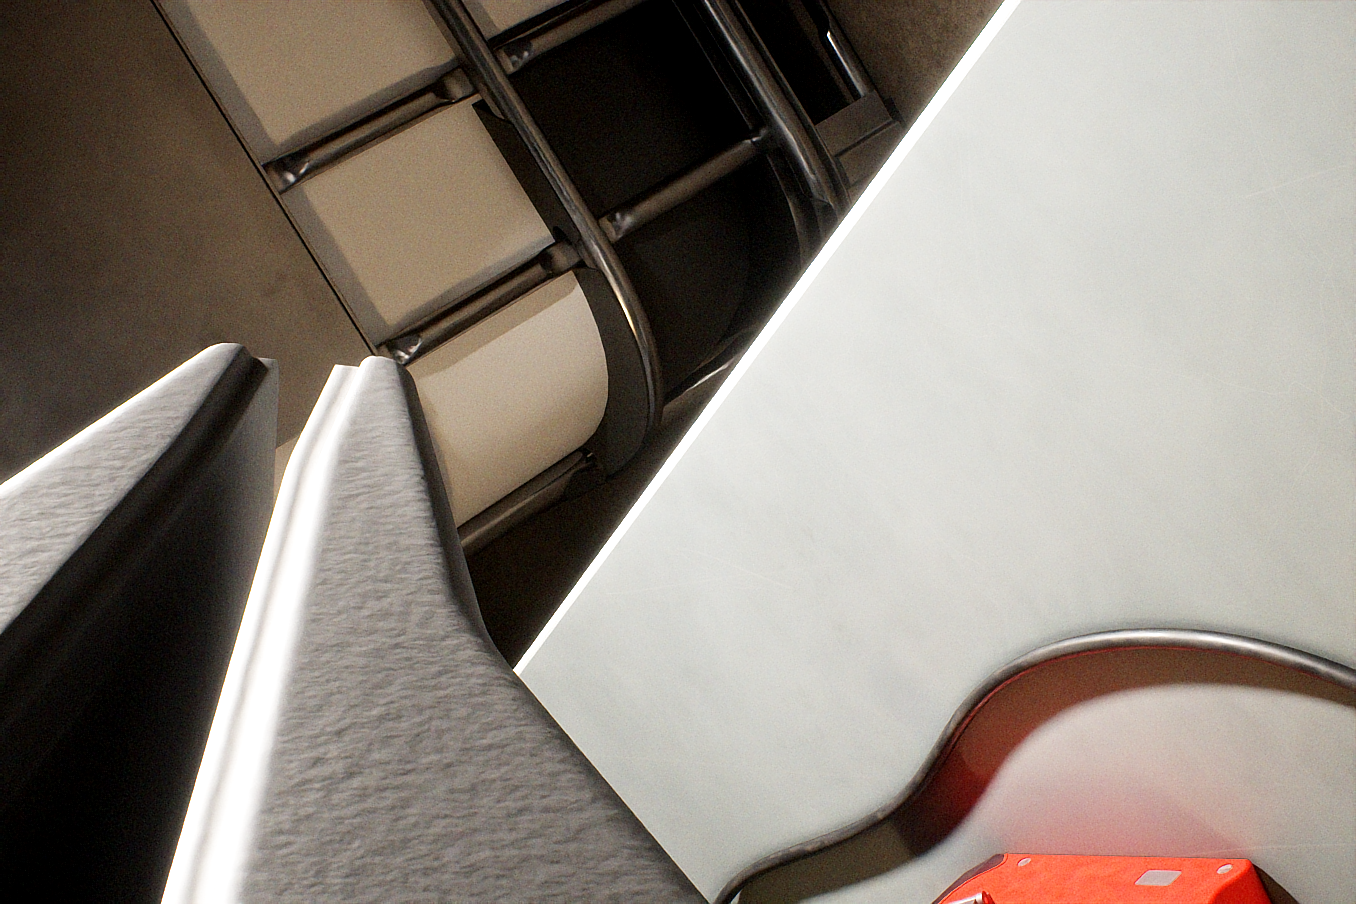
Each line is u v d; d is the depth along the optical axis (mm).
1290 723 589
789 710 772
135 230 1360
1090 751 659
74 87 1364
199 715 74
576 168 1574
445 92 1522
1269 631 578
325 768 51
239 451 78
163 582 67
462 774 51
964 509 646
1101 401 582
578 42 1604
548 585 2521
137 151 1374
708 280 1635
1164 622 606
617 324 1546
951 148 577
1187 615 598
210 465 72
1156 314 552
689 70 1728
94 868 62
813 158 1650
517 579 2570
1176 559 591
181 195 1381
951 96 568
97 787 62
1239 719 603
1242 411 547
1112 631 620
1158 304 550
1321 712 579
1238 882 621
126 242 1355
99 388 1323
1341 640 561
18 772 54
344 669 56
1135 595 610
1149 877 647
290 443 1416
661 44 1738
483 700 55
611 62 1618
